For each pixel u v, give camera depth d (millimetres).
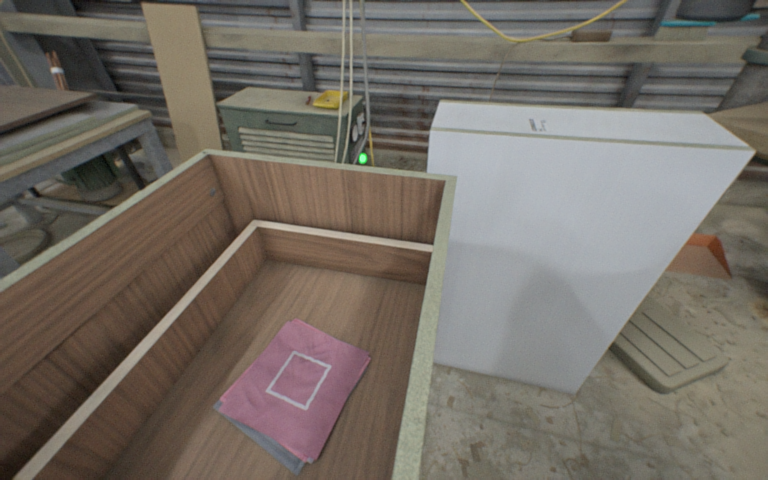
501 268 909
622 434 1089
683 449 1062
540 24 1789
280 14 2024
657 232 746
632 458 1041
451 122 748
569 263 848
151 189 538
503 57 1416
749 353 1308
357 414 491
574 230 788
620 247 788
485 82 1994
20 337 402
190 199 611
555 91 1960
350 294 663
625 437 1083
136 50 2387
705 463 1035
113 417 439
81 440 405
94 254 465
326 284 684
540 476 1003
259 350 572
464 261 924
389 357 558
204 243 670
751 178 2025
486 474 1005
